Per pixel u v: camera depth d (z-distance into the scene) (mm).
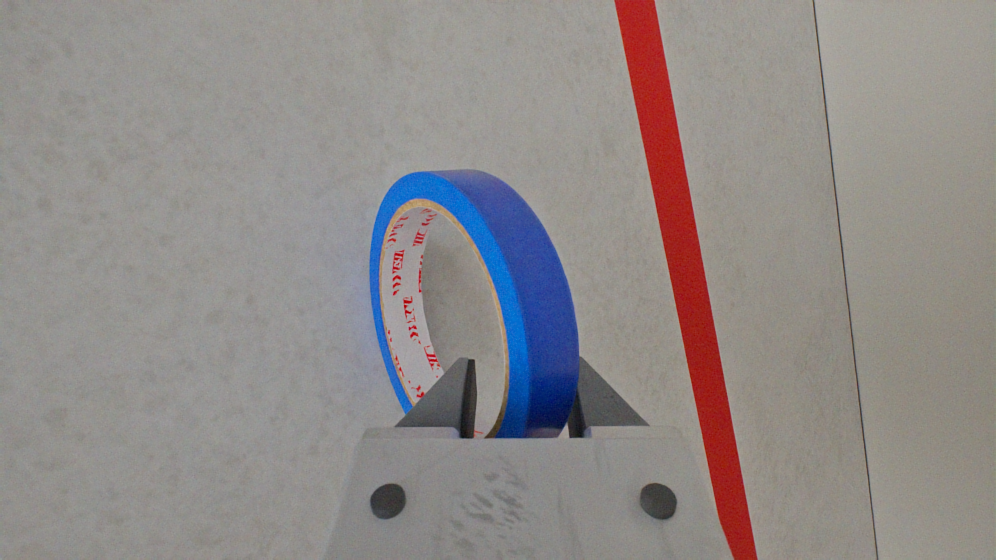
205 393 168
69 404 148
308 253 186
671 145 312
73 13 146
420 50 210
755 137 371
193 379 166
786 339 410
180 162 162
